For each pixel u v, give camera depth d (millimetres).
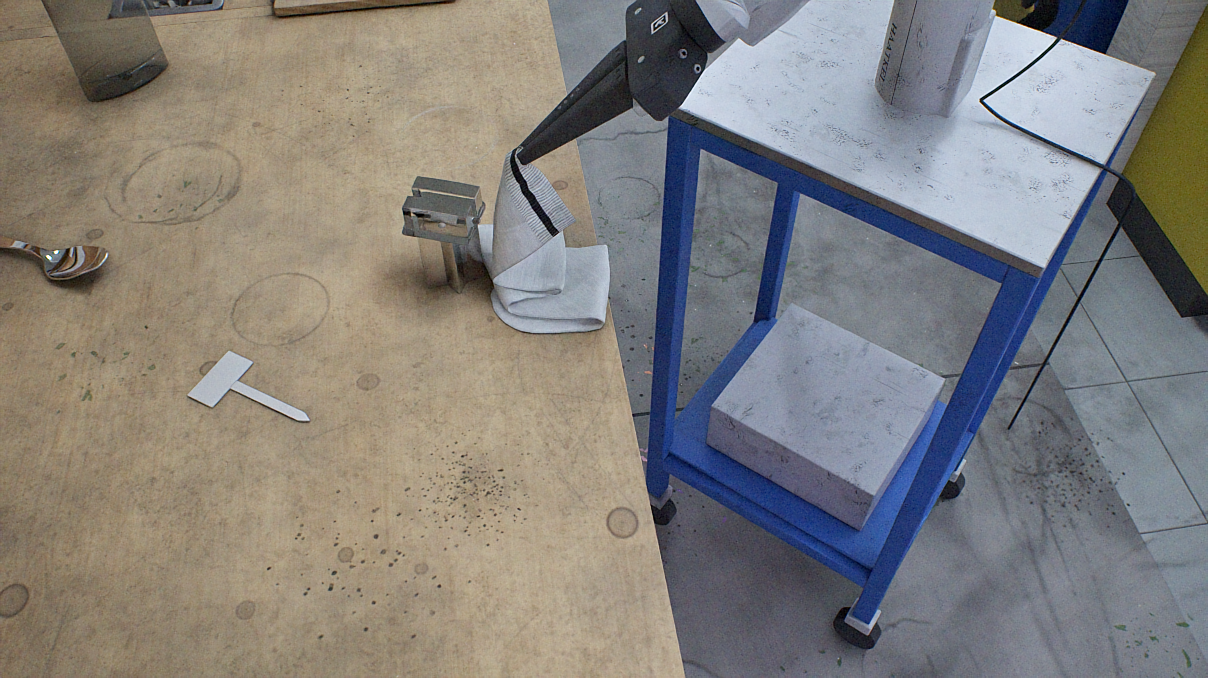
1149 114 2003
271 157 965
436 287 858
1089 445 1795
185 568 694
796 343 1535
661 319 1299
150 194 934
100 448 757
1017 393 1868
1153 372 1898
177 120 1002
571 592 683
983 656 1552
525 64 1056
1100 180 1165
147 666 650
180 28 1103
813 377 1494
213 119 1002
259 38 1089
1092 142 1001
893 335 1958
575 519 718
